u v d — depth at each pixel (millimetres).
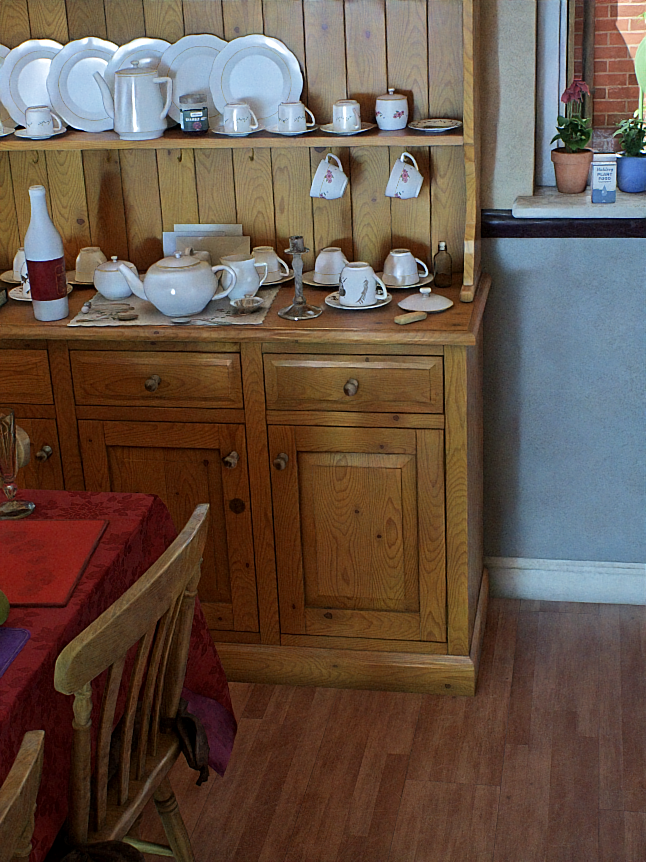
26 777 1468
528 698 3075
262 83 3093
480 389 3213
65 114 3171
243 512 3039
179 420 2984
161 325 2910
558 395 3291
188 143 3028
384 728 2992
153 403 2980
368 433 2915
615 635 3309
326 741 2957
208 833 2688
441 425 2879
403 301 2943
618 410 3278
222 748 2606
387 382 2859
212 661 2448
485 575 3437
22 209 3324
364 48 3038
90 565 2124
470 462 2983
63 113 3170
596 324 3210
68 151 3249
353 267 2927
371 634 3095
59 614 1985
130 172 3241
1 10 3153
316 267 3119
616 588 3433
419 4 2983
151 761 2165
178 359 2930
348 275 2926
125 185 3255
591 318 3207
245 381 2921
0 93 3177
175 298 2907
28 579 2077
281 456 2966
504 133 3086
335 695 3121
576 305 3202
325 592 3078
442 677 3087
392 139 2944
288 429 2945
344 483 2969
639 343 3208
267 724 3026
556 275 3184
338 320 2887
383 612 3069
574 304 3202
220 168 3198
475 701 3073
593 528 3402
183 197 3240
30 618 1978
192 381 2938
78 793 1885
